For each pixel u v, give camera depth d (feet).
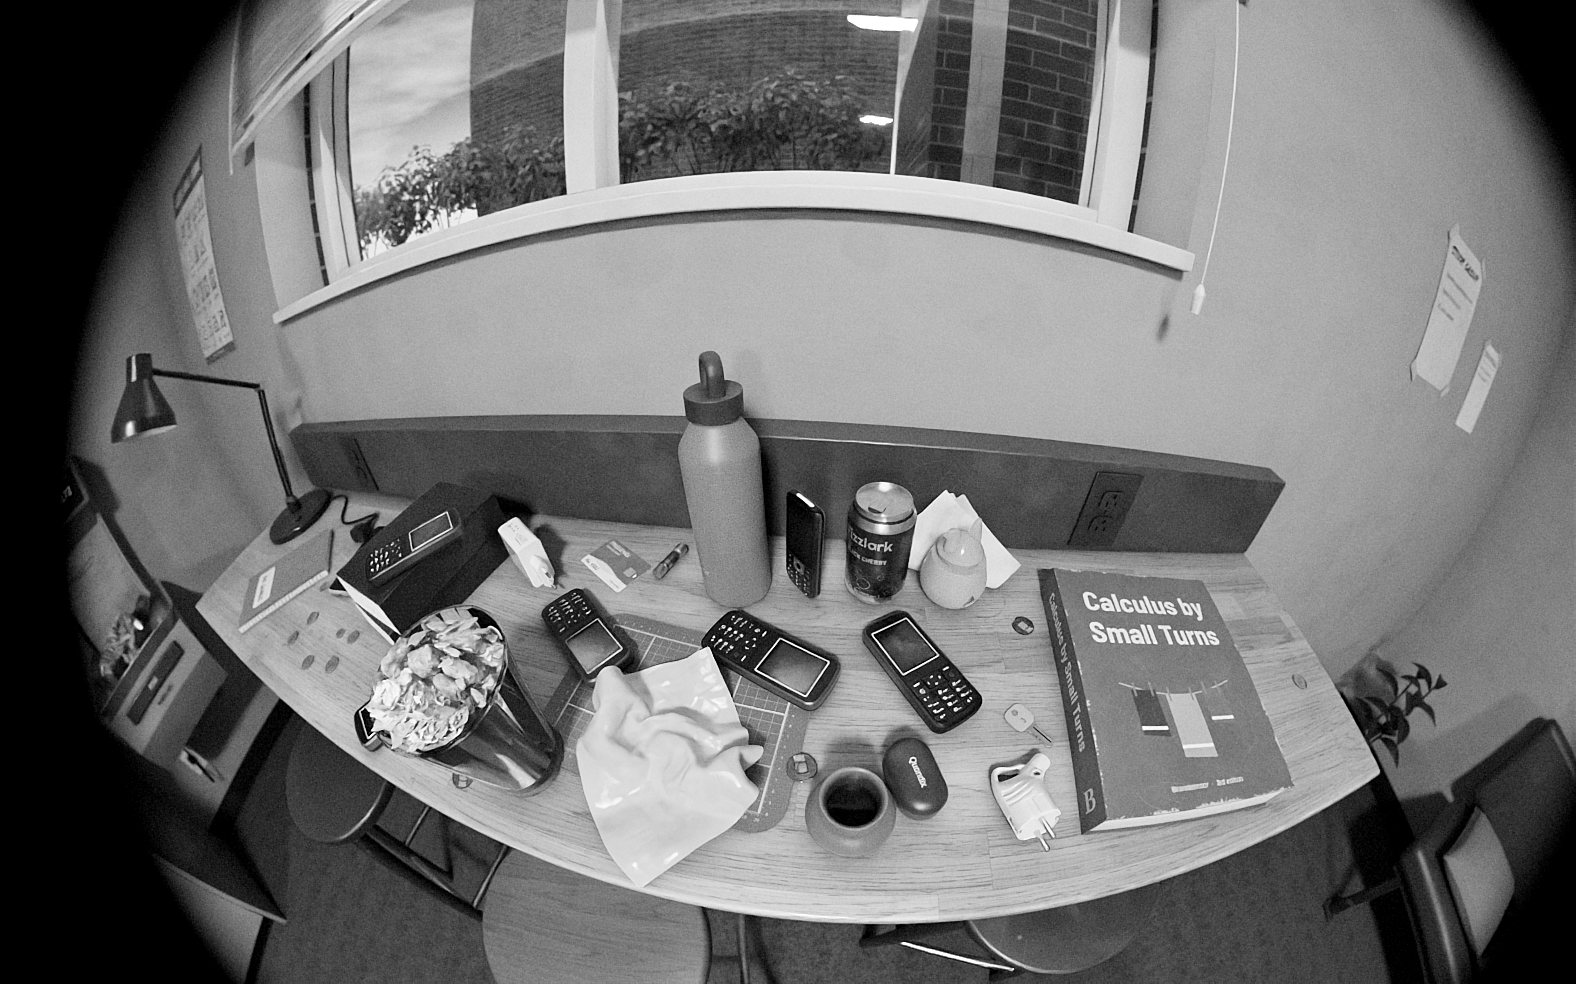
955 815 0.936
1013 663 1.335
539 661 1.186
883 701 1.218
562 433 1.536
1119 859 0.787
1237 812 0.814
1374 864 1.766
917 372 1.532
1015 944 1.150
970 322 1.418
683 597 1.491
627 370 1.542
